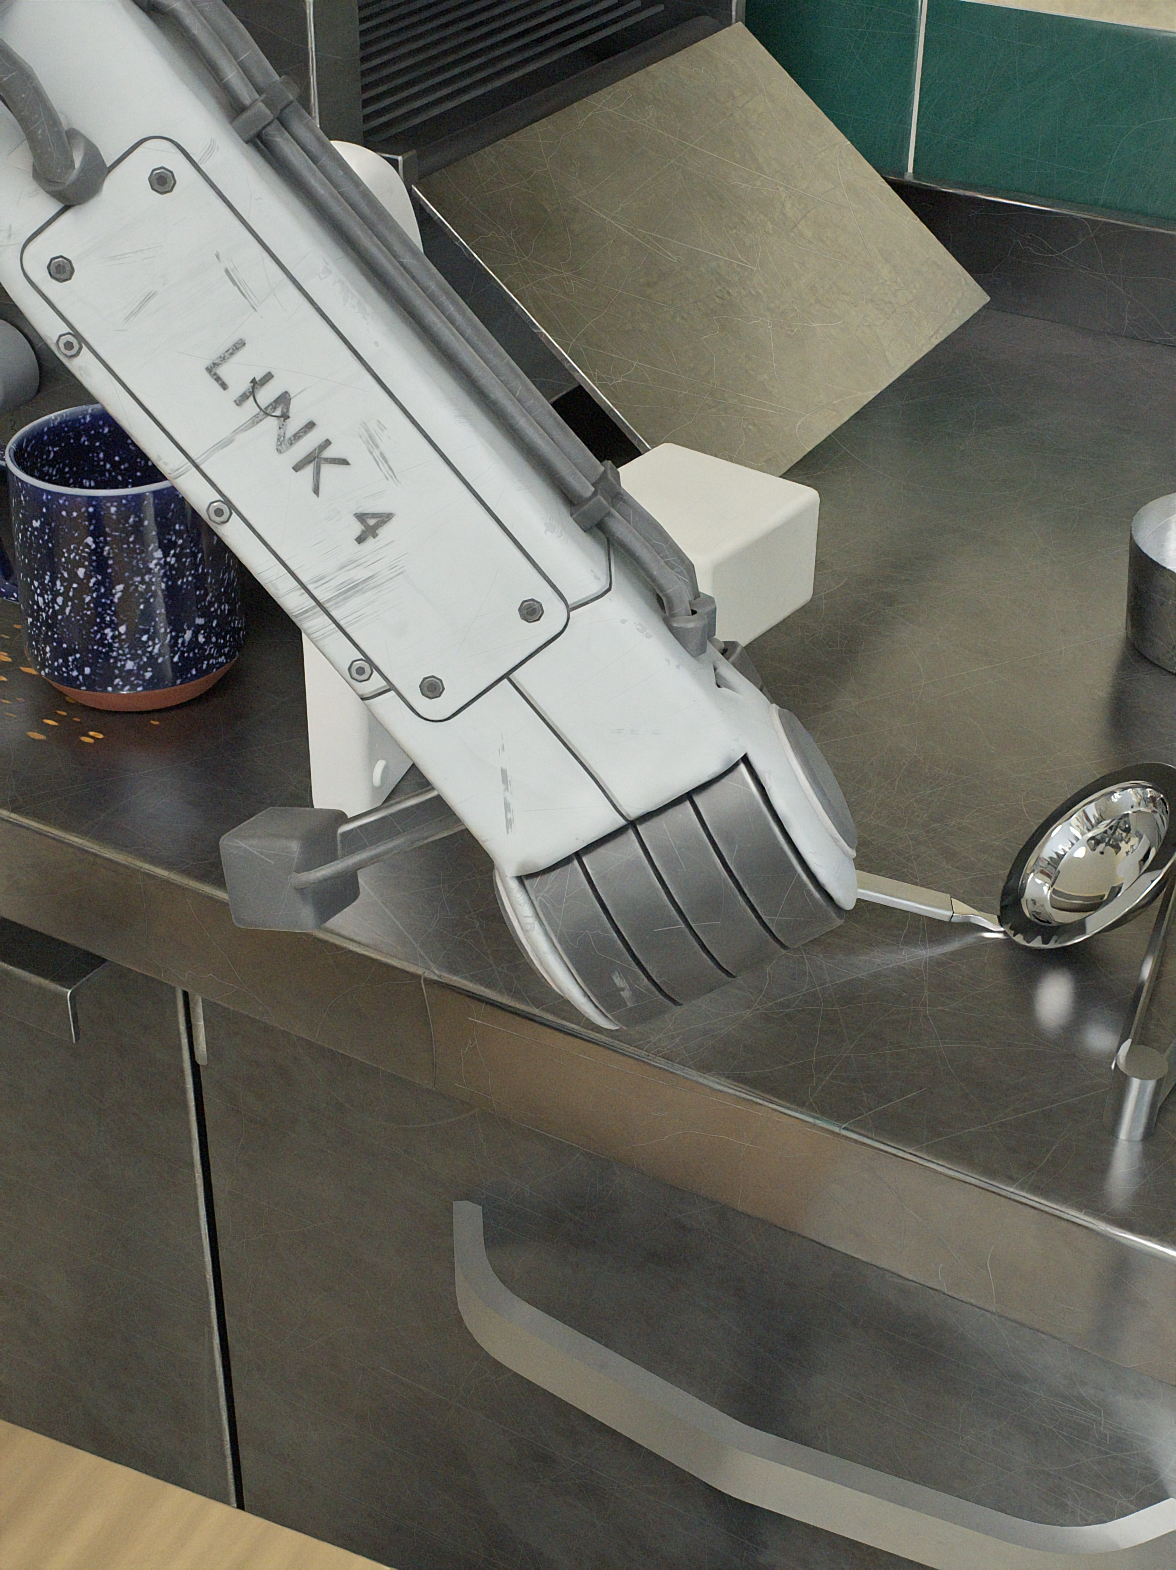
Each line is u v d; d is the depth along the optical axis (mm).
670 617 407
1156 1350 653
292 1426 937
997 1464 737
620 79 981
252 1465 966
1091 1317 660
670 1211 760
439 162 881
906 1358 736
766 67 1043
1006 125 1188
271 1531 728
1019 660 908
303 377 373
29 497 820
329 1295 881
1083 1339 665
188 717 865
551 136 922
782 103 1035
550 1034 720
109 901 802
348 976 756
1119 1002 727
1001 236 1197
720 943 409
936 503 1024
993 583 961
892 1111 682
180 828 803
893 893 751
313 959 761
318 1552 721
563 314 868
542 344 1007
